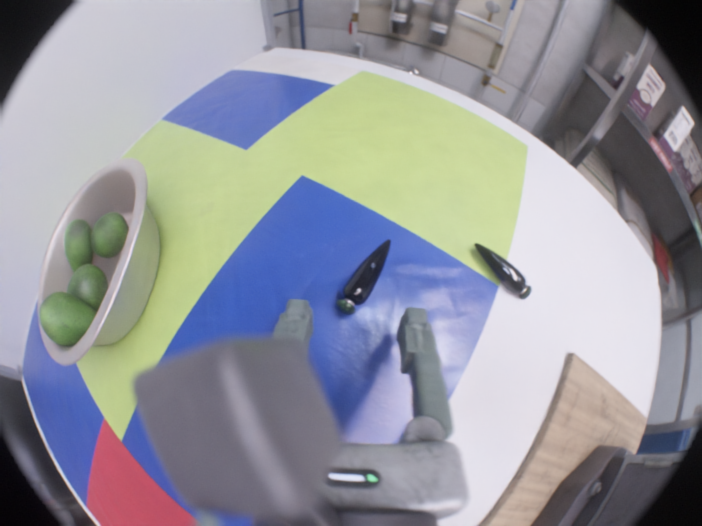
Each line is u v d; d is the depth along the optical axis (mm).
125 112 272
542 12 293
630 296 235
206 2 221
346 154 296
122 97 242
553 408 178
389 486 60
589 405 167
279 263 240
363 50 914
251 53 442
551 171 319
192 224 256
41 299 128
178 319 215
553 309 228
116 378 182
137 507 112
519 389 197
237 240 249
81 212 199
